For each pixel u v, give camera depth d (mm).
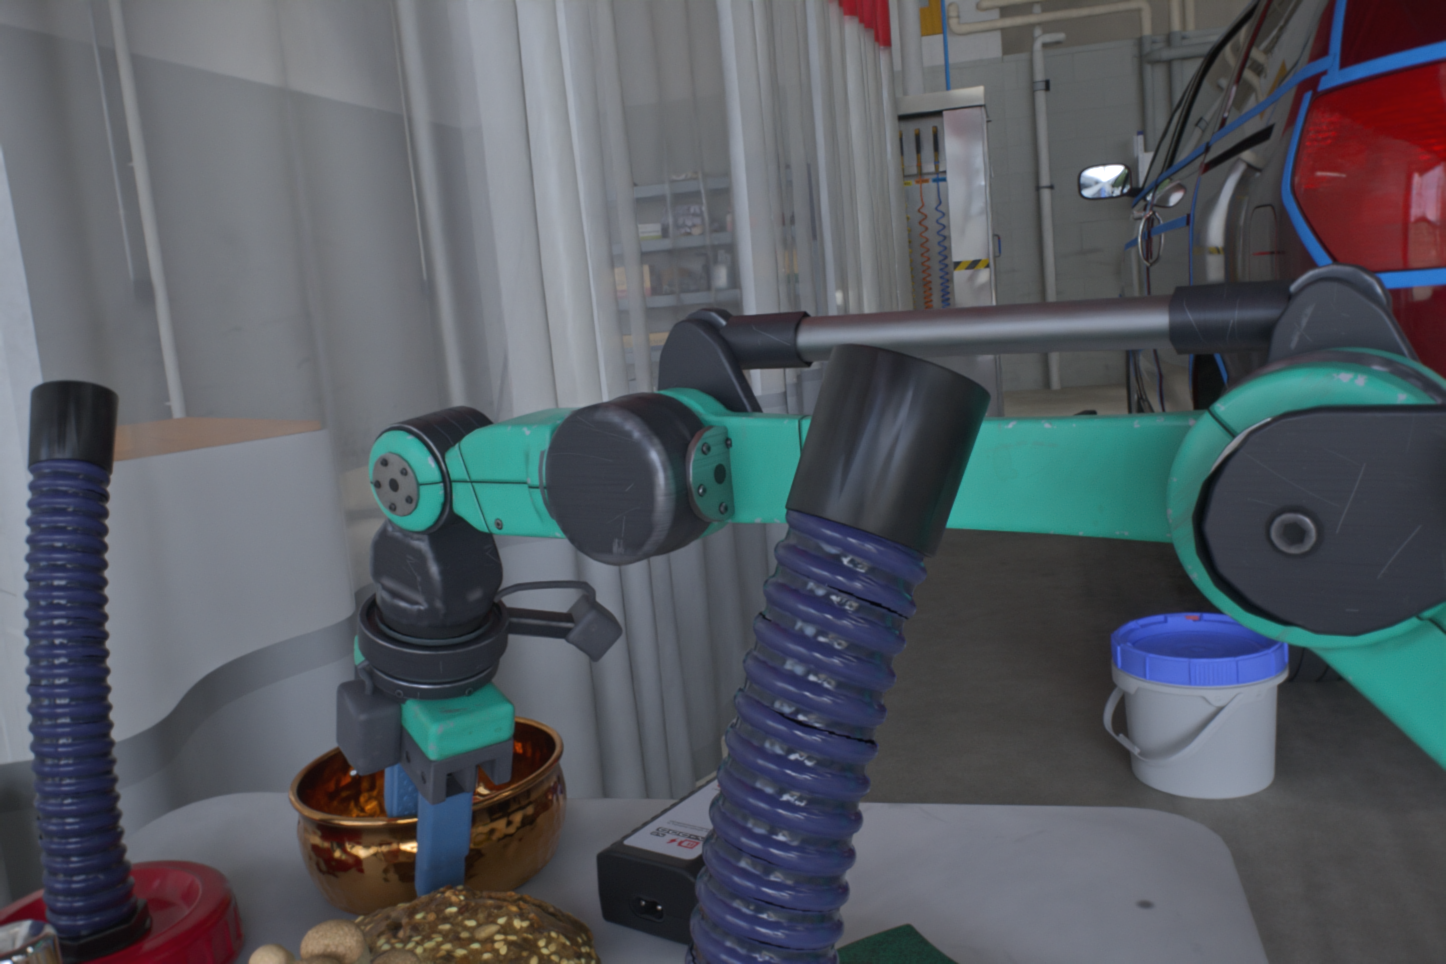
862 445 234
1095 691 2794
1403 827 2033
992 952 459
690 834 505
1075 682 2865
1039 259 9140
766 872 232
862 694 235
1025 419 329
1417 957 1670
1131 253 4614
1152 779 2262
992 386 6353
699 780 2496
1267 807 2149
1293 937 1745
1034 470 326
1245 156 2365
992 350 365
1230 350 330
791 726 231
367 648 456
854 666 232
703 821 516
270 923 532
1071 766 2397
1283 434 241
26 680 2493
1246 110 2558
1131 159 8875
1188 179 3097
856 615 233
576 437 375
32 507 500
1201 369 3011
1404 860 1928
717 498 377
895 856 541
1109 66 8811
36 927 367
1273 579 247
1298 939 1739
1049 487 324
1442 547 229
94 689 490
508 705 465
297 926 528
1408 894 1829
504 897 457
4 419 807
